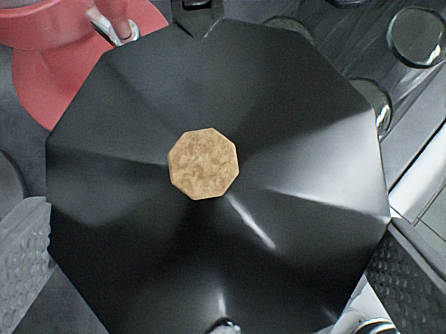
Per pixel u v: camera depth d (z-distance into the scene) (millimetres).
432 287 102
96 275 125
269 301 120
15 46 315
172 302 121
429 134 498
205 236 119
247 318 120
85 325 445
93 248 126
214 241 118
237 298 120
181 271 120
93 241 126
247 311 120
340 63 501
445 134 505
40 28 291
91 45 386
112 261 124
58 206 130
